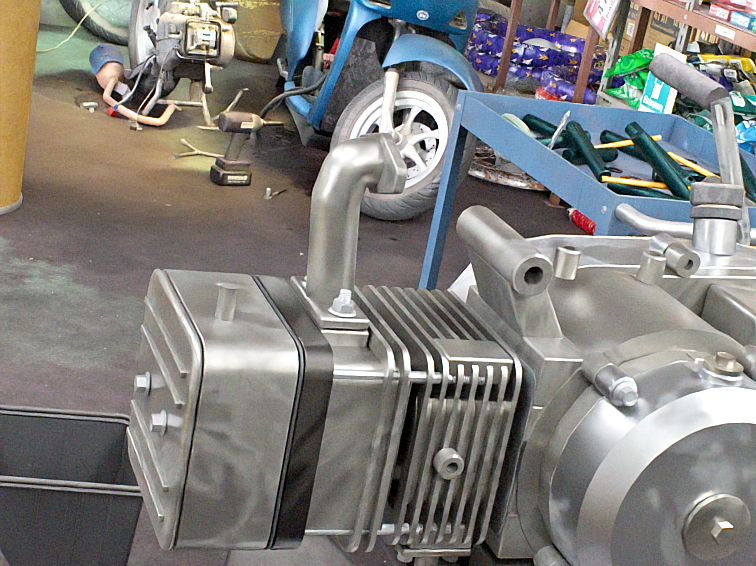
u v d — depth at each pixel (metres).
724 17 4.224
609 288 0.802
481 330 0.772
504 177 5.085
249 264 3.847
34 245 3.680
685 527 0.712
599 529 0.707
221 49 5.068
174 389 0.696
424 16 4.479
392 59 4.483
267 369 0.682
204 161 4.731
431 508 0.742
